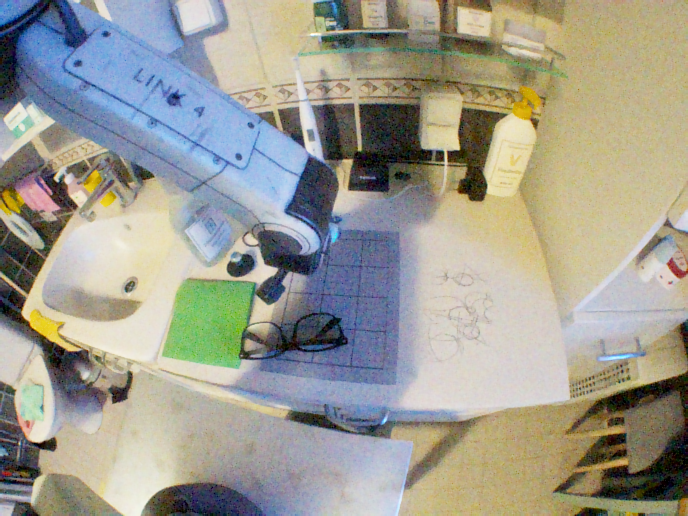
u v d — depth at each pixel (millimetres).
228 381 367
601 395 642
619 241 221
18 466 844
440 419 725
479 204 461
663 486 230
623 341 362
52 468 1005
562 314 355
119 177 577
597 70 187
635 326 303
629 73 132
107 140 102
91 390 1268
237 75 430
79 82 69
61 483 130
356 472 269
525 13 232
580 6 153
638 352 316
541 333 324
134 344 415
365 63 389
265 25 344
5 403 900
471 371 322
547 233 411
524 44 227
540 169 414
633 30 90
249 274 456
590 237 284
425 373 333
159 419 329
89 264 713
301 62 402
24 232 1041
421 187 501
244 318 408
